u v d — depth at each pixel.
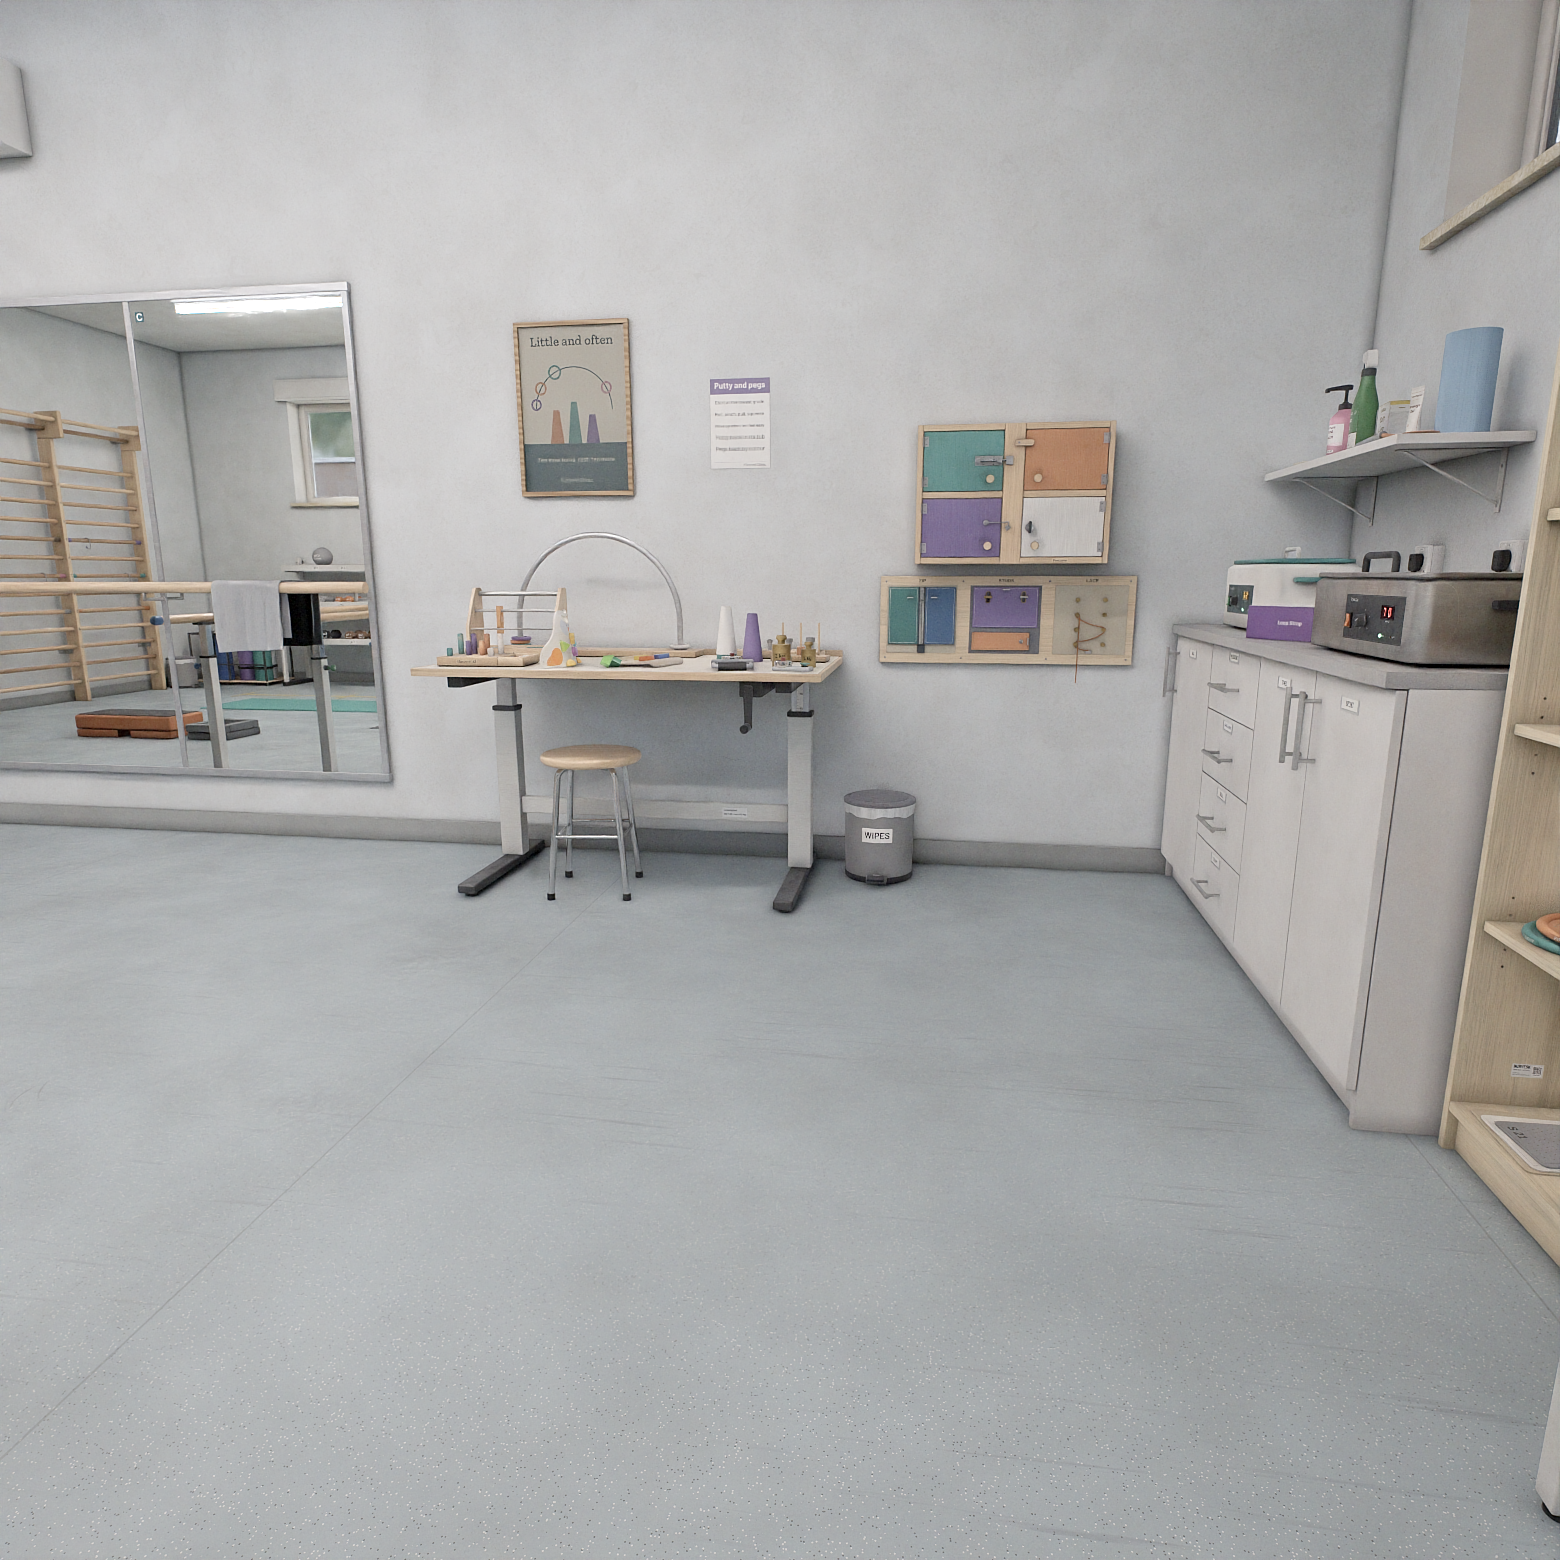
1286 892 2.227
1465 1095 1.803
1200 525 3.258
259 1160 1.799
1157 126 3.045
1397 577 1.839
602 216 3.357
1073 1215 1.641
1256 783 2.461
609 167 3.321
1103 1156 1.807
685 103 3.243
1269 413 3.158
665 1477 1.167
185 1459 1.192
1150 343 3.171
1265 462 3.189
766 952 2.783
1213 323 3.131
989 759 3.527
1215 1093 2.025
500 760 3.530
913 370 3.300
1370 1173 1.755
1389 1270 1.511
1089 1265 1.523
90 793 4.155
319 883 3.410
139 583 3.776
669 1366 1.330
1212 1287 1.476
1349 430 2.625
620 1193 1.702
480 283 3.467
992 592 3.381
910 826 3.399
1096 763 3.470
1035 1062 2.155
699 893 3.297
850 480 3.405
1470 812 1.743
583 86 3.282
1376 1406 1.265
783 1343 1.370
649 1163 1.788
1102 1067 2.132
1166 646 3.353
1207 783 2.906
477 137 3.368
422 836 3.935
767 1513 1.122
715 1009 2.419
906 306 3.263
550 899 3.226
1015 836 3.569
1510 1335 1.382
